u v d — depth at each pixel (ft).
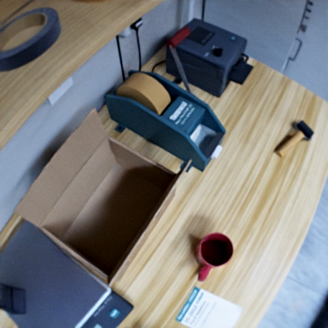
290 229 2.286
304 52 5.554
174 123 2.276
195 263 2.186
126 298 2.058
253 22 3.396
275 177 2.516
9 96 0.819
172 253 2.227
